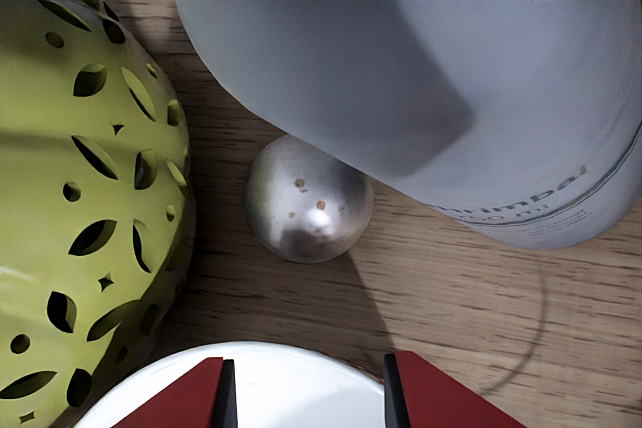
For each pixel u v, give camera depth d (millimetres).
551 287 290
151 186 275
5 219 237
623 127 201
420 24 121
